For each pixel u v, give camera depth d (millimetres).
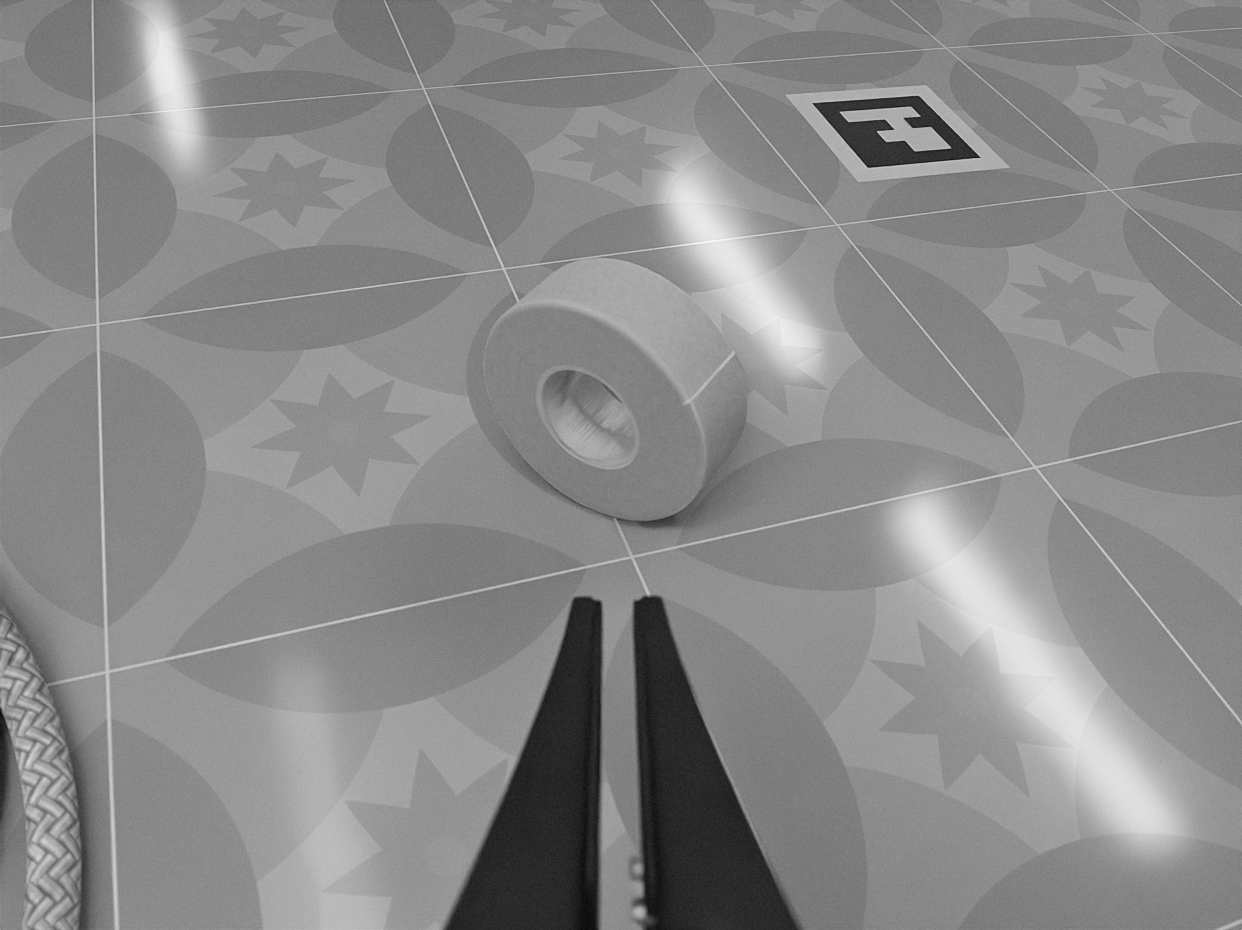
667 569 288
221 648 259
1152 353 375
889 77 508
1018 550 304
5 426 303
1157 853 243
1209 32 585
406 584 277
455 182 411
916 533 305
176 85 445
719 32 526
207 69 457
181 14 491
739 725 257
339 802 235
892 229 415
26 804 220
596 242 391
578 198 411
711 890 105
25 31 467
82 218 375
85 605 264
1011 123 486
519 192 410
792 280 386
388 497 297
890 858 237
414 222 390
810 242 404
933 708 265
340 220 387
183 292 351
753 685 265
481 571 282
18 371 319
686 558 292
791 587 288
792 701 263
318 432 312
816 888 231
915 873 235
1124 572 302
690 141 449
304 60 469
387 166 415
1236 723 269
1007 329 377
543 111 455
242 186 397
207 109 433
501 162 424
